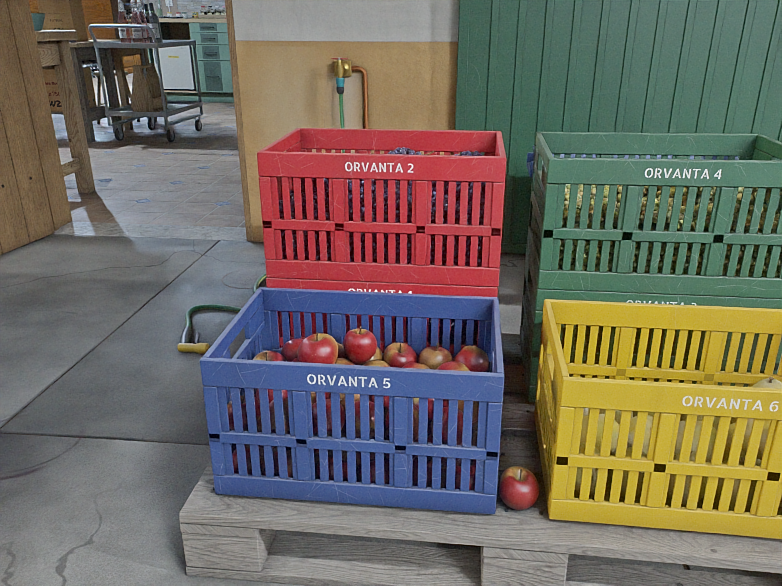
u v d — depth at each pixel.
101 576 1.247
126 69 11.662
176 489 1.471
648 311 1.339
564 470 1.124
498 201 1.355
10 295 2.489
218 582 1.231
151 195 3.873
